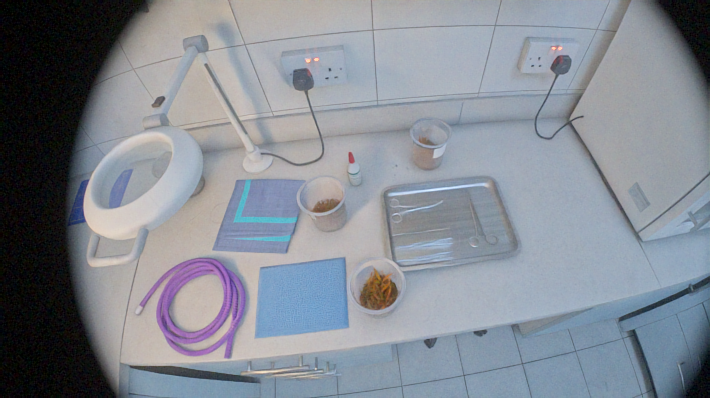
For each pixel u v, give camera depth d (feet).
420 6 2.014
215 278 2.133
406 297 2.085
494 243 2.277
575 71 2.655
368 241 2.310
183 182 1.135
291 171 2.668
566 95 2.848
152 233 2.320
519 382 4.347
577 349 4.582
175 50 1.947
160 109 1.338
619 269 2.197
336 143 2.853
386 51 2.286
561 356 4.533
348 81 2.471
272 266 2.185
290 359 2.601
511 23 2.196
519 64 2.486
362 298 1.994
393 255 2.232
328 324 1.976
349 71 2.391
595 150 2.688
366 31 2.125
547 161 2.765
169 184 1.106
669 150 1.893
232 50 2.058
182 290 2.075
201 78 2.193
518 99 2.815
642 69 1.993
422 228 2.371
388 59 2.349
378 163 2.726
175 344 1.848
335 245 2.289
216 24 1.869
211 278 2.132
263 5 1.834
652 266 2.207
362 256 2.243
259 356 1.863
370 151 2.802
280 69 2.272
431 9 2.042
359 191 2.559
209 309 2.011
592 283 2.140
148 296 2.006
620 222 2.422
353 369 4.444
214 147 2.762
